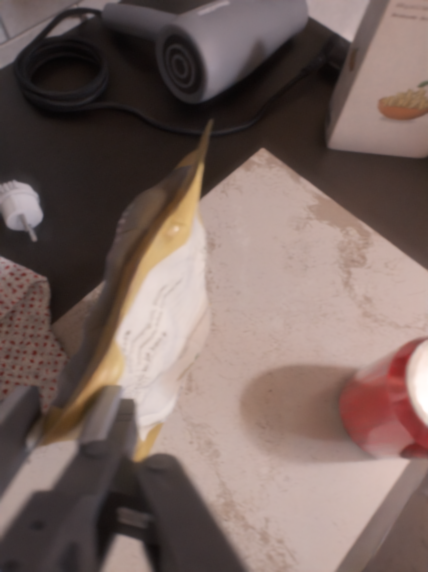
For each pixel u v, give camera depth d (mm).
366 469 335
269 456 335
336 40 488
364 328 383
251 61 452
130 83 495
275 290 394
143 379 199
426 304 396
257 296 391
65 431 146
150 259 178
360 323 385
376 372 281
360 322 385
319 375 364
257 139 470
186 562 80
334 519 319
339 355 372
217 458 332
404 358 256
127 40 525
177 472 105
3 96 477
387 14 328
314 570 305
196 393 352
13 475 135
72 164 443
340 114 424
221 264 402
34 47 477
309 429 345
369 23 357
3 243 401
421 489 1027
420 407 239
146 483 101
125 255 169
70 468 107
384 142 451
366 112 417
